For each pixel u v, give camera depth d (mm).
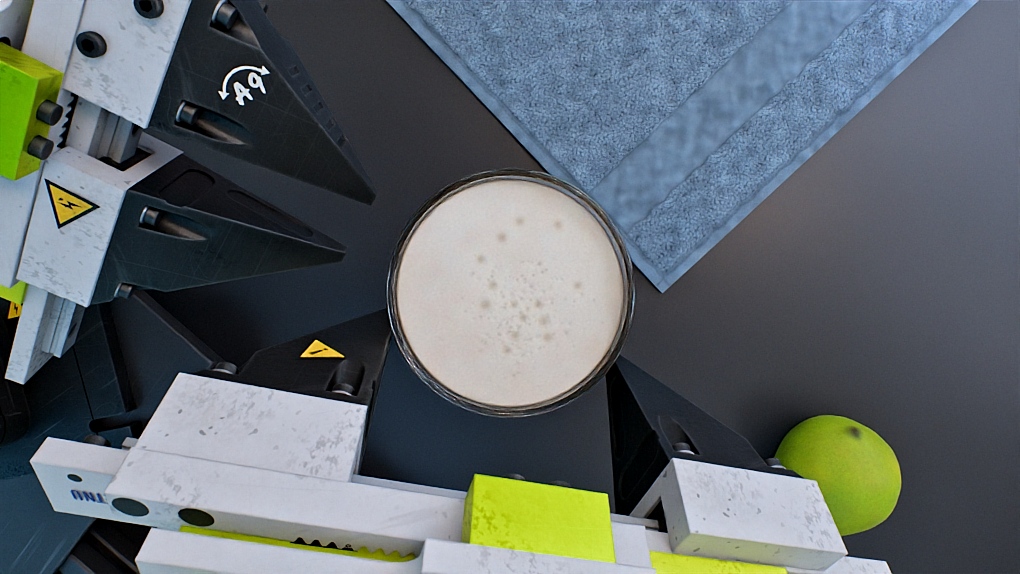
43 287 163
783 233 356
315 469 116
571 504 113
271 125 159
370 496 114
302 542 113
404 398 378
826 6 340
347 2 359
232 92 150
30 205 151
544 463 377
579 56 350
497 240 187
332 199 370
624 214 356
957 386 358
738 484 142
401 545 111
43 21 130
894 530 368
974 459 361
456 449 379
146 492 103
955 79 343
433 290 185
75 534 350
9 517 351
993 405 357
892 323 357
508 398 185
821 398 363
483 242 186
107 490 101
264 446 117
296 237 184
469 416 377
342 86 364
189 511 104
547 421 374
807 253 356
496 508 108
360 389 140
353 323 175
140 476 105
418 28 354
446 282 186
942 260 352
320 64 363
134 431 334
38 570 353
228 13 138
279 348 149
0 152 134
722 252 359
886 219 352
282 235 180
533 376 186
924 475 364
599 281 187
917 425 361
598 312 187
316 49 363
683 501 134
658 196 354
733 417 367
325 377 141
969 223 349
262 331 380
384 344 167
